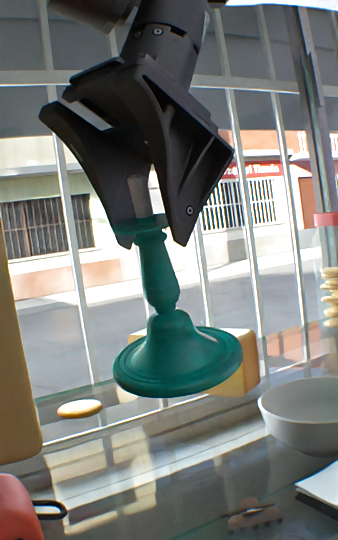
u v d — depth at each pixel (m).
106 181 0.358
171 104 0.300
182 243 0.334
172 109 0.302
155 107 0.287
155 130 0.300
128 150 0.378
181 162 0.327
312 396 0.423
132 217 0.375
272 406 0.408
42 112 0.335
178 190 0.326
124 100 0.292
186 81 0.340
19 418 0.422
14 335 0.420
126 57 0.333
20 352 0.424
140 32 0.335
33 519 0.225
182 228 0.331
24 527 0.216
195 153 0.329
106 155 0.359
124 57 0.335
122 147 0.373
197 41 0.350
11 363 0.417
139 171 0.384
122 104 0.321
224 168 0.338
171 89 0.293
